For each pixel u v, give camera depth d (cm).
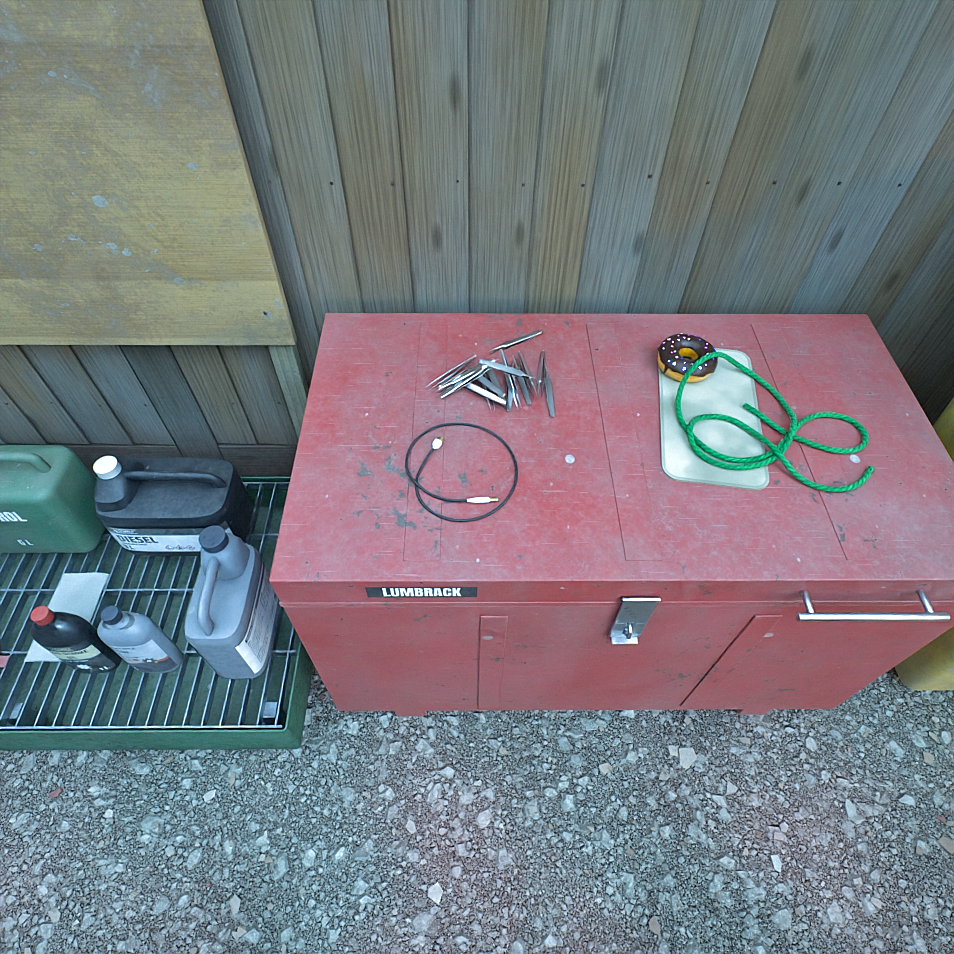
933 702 136.8
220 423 151.9
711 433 99.2
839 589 86.5
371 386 105.3
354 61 90.8
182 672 128.0
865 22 87.5
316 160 101.9
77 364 136.1
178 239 107.4
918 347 134.6
